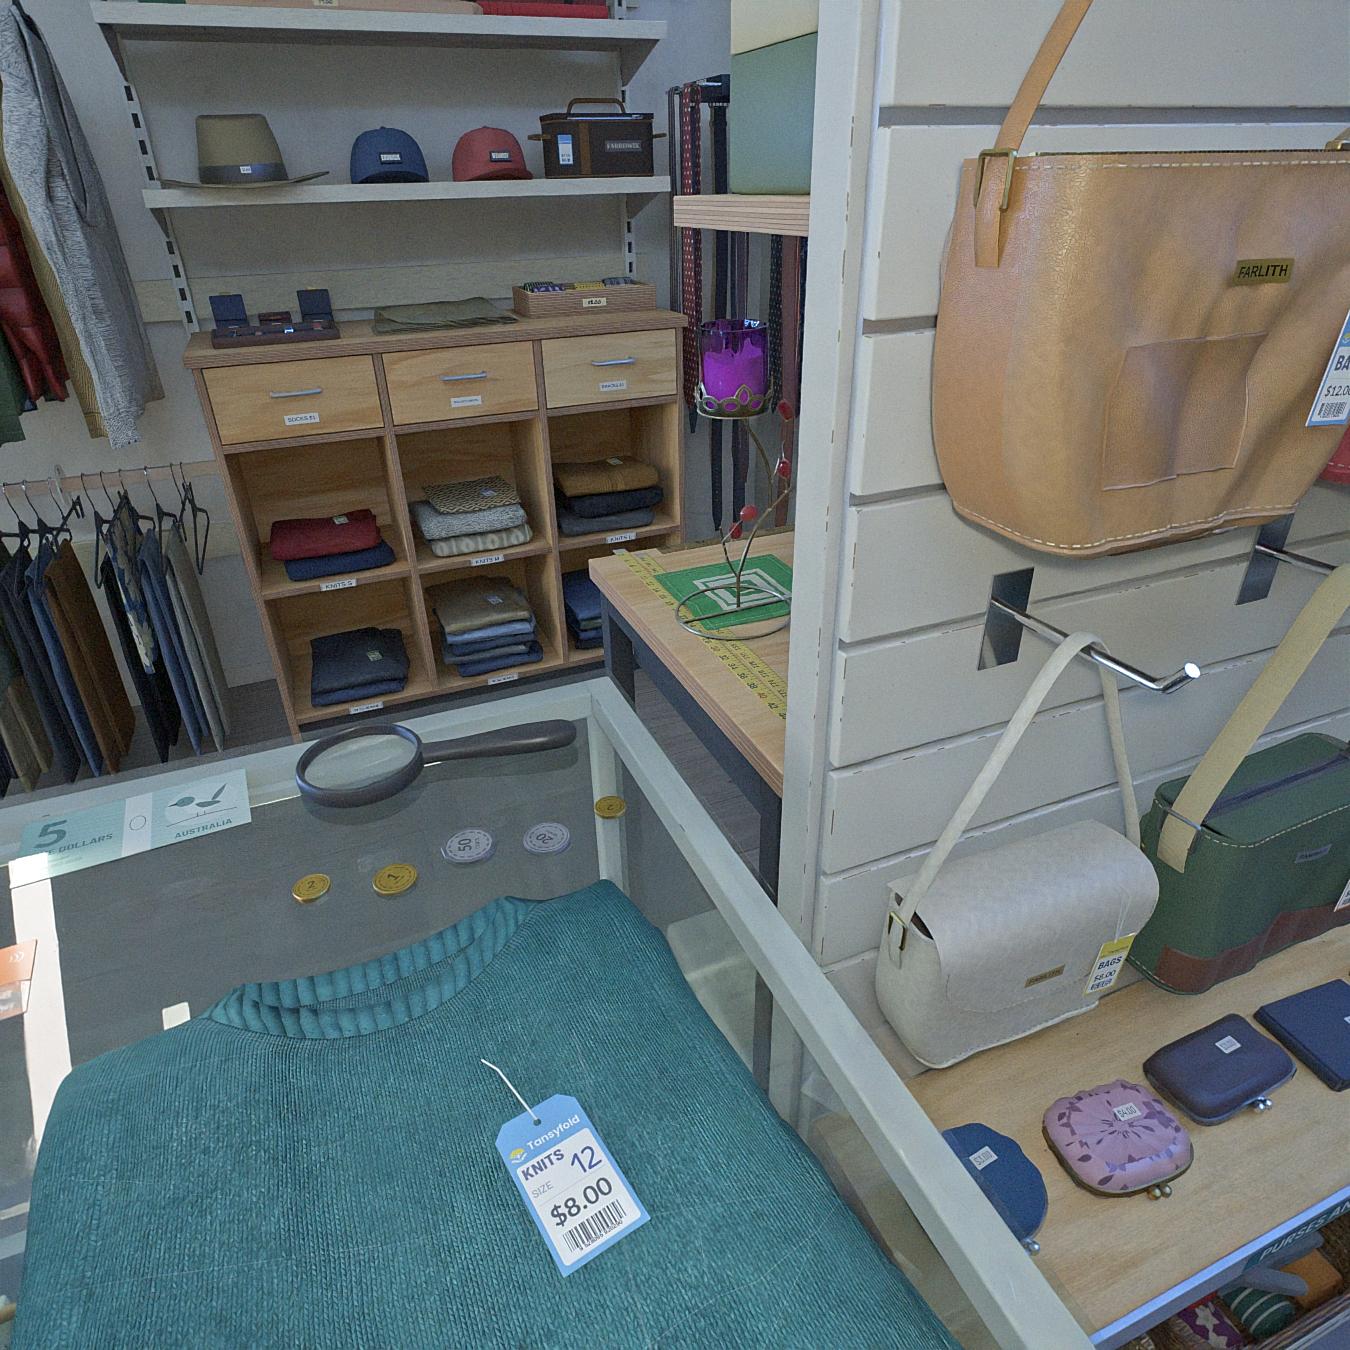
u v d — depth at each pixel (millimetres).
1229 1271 700
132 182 1999
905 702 626
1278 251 421
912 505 550
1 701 1885
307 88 2045
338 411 1972
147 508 2299
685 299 2270
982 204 406
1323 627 642
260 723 2409
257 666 2591
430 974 436
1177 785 733
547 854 526
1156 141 503
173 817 565
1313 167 410
